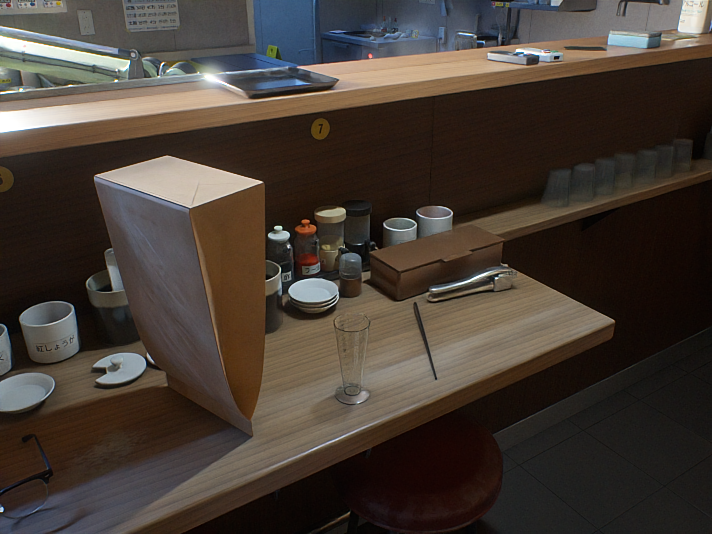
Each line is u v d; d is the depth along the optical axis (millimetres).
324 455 847
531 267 1803
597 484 1941
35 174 1021
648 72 1770
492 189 1604
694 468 2000
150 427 877
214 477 792
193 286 731
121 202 754
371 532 1783
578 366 2140
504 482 1950
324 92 1103
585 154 1752
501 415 1997
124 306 1032
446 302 1187
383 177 1403
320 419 890
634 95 1773
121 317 1037
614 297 2103
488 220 1550
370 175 1381
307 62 7141
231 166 1198
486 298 1200
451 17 5198
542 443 2104
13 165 999
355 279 1190
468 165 1528
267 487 811
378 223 1443
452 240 1284
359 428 873
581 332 1092
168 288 766
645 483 1944
